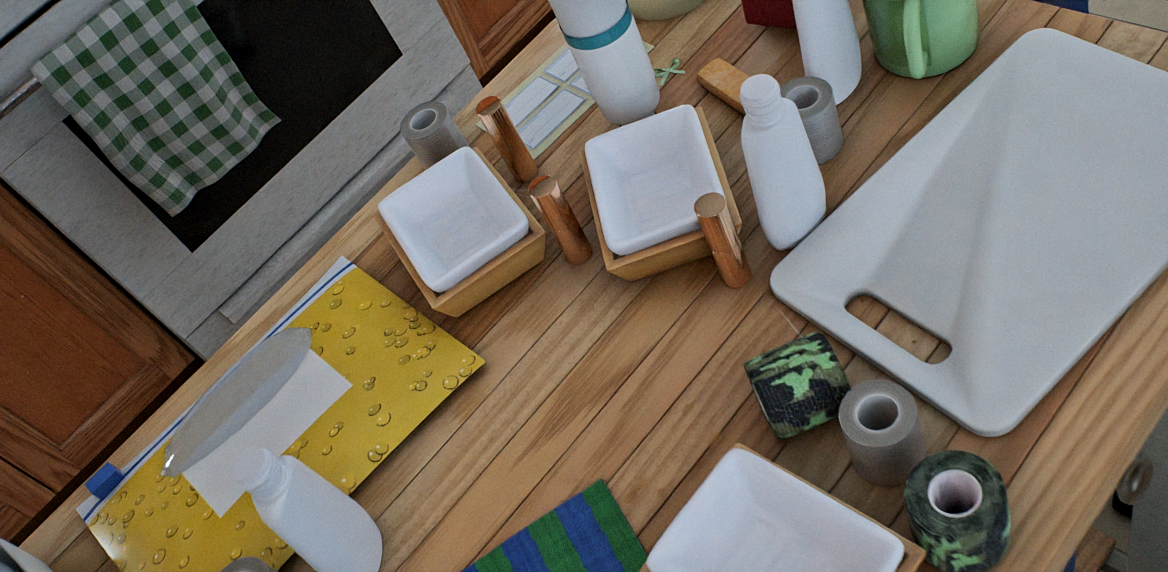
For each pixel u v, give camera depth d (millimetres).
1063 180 702
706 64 891
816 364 629
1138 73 735
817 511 581
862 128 795
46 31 1567
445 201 852
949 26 767
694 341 729
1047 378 624
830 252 726
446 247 822
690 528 600
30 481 1904
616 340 750
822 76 789
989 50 802
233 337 873
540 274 810
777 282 725
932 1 746
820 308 702
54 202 1670
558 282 799
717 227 693
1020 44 784
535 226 788
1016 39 800
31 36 1555
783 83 850
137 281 1821
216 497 754
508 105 937
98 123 1599
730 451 614
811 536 593
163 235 1823
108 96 1599
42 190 1650
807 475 645
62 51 1535
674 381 714
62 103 1553
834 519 574
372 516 726
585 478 691
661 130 802
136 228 1783
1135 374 618
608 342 751
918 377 650
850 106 812
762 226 730
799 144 693
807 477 644
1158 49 754
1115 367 624
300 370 801
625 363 736
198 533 741
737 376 701
